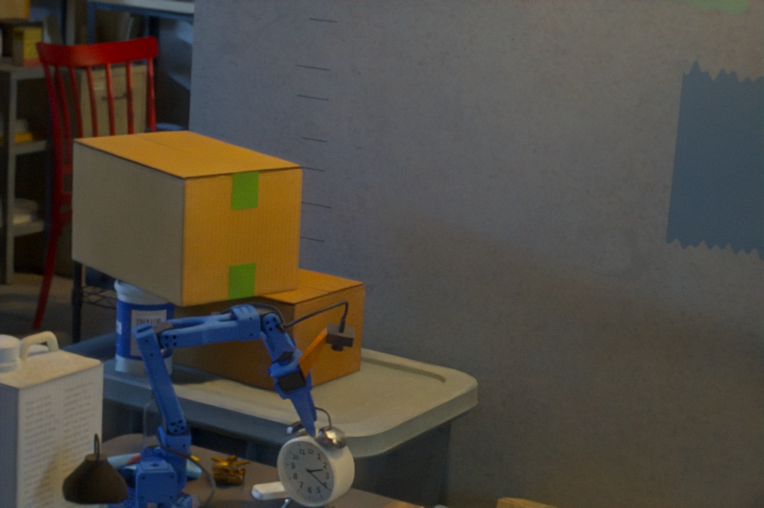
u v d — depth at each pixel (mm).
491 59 2833
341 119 2989
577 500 2882
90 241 2873
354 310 2880
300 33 3003
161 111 8662
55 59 5699
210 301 2714
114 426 2818
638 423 2806
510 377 2907
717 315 2712
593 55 2745
